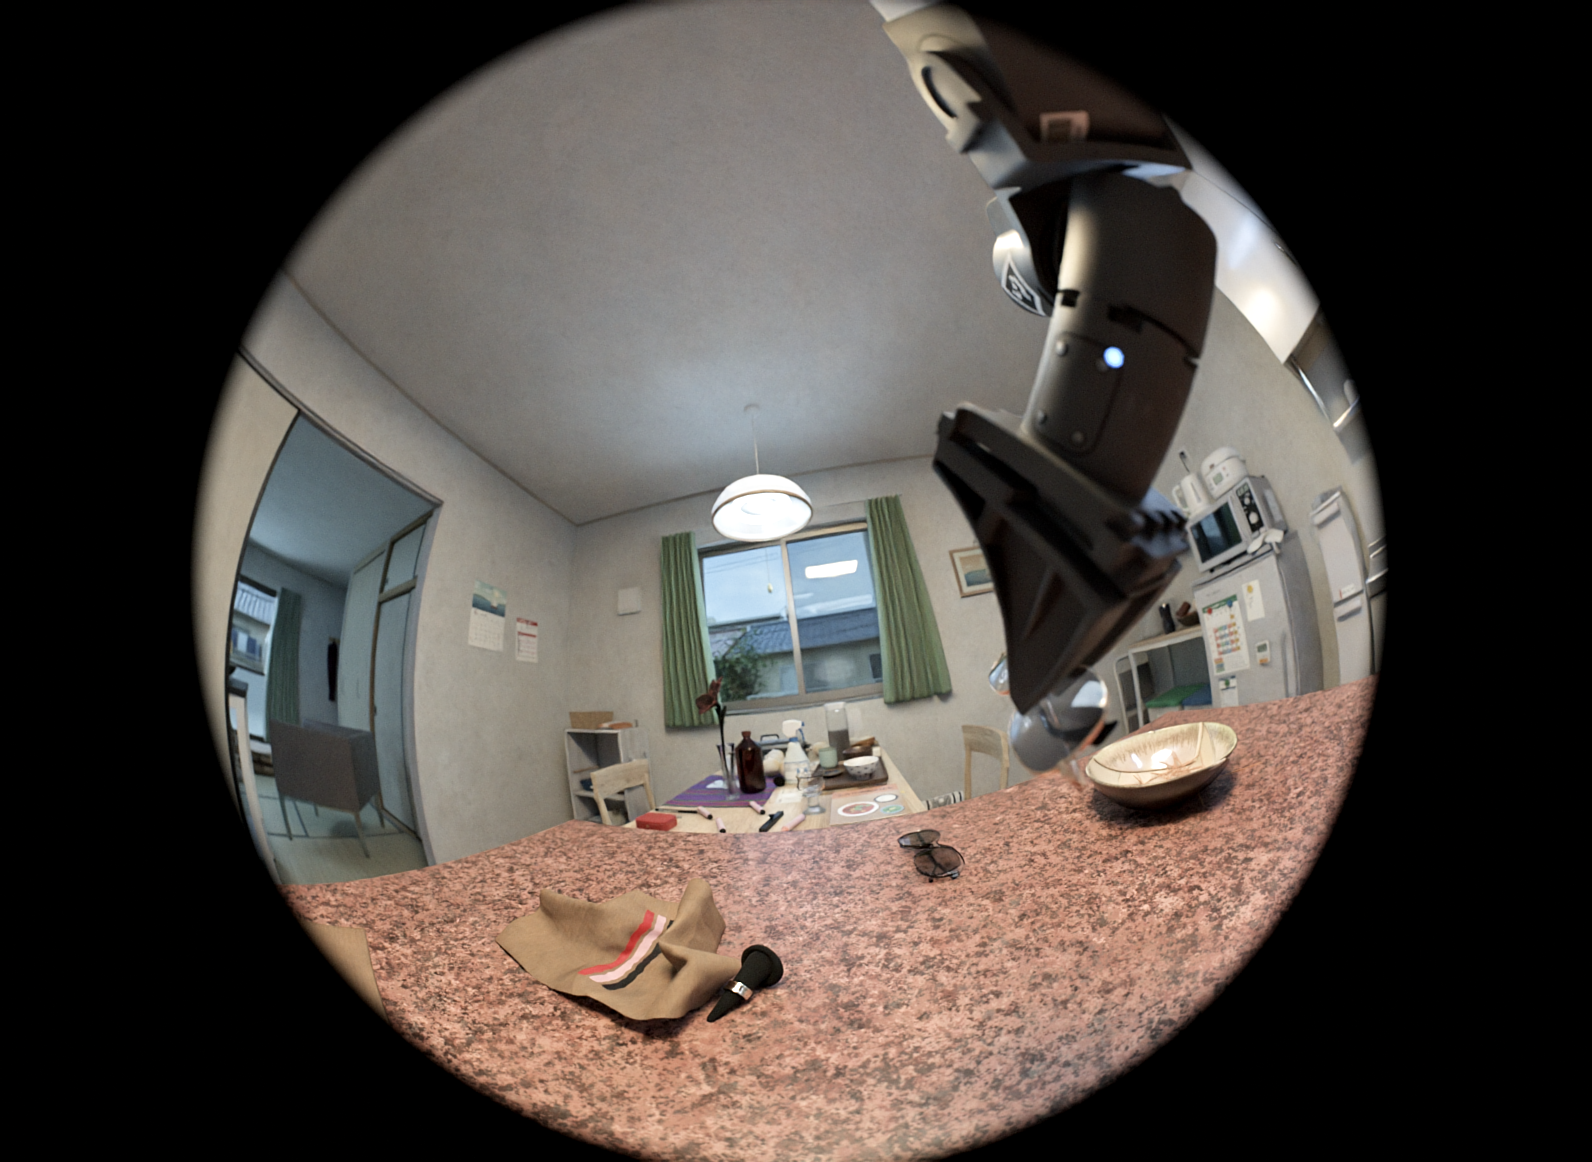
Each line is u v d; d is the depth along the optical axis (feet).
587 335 3.539
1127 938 0.259
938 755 5.432
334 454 2.776
